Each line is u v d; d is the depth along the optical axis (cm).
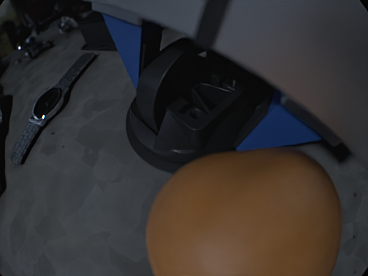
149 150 11.4
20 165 12.8
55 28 30.8
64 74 18.7
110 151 12.5
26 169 12.5
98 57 19.3
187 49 8.5
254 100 13.5
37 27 139.4
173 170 11.2
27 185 11.7
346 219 8.0
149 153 11.9
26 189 11.5
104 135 13.3
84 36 20.7
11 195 11.3
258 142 8.9
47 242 9.3
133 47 8.4
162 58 9.0
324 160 10.3
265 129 8.0
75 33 25.5
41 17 143.1
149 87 9.2
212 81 11.4
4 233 9.5
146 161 11.7
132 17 6.7
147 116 10.5
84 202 10.8
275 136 8.0
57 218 10.2
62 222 10.1
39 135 14.3
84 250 9.1
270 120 7.5
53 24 278.1
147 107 9.8
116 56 18.7
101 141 13.0
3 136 15.2
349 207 8.4
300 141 7.3
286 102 6.2
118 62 18.0
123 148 12.5
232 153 5.3
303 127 6.7
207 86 10.7
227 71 11.1
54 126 14.5
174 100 10.3
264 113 7.6
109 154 12.4
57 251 9.0
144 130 11.7
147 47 8.4
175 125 10.1
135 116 12.3
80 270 8.4
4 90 21.1
